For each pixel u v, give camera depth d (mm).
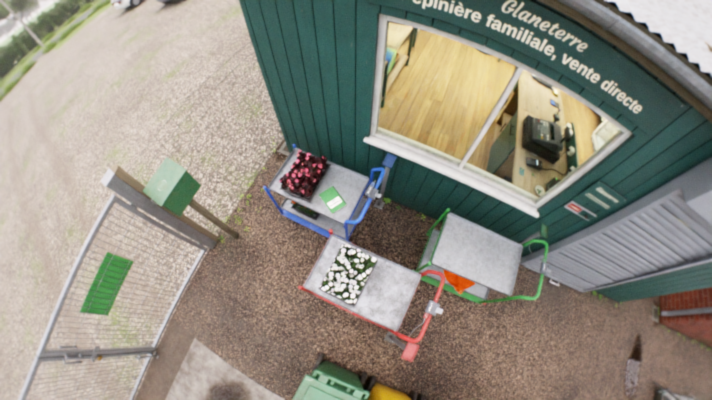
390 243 2675
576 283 2219
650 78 549
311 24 1329
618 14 452
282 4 1255
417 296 2424
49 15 9927
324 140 2452
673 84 457
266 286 2480
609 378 1699
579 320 2131
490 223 2295
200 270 2534
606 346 1906
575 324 2117
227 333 2244
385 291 1786
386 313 1715
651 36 415
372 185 1855
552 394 1777
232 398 1927
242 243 2681
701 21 361
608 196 1184
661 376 1492
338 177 2202
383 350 2196
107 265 1352
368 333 2275
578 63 755
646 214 1027
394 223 2772
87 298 1182
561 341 2054
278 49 1624
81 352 1092
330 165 2202
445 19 963
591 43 645
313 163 2140
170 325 2232
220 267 2557
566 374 1857
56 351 880
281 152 3195
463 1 842
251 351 2175
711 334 1247
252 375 2061
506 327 2216
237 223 2785
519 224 2056
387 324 1680
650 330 1846
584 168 1214
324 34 1364
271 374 2077
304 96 1990
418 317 2330
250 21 1466
